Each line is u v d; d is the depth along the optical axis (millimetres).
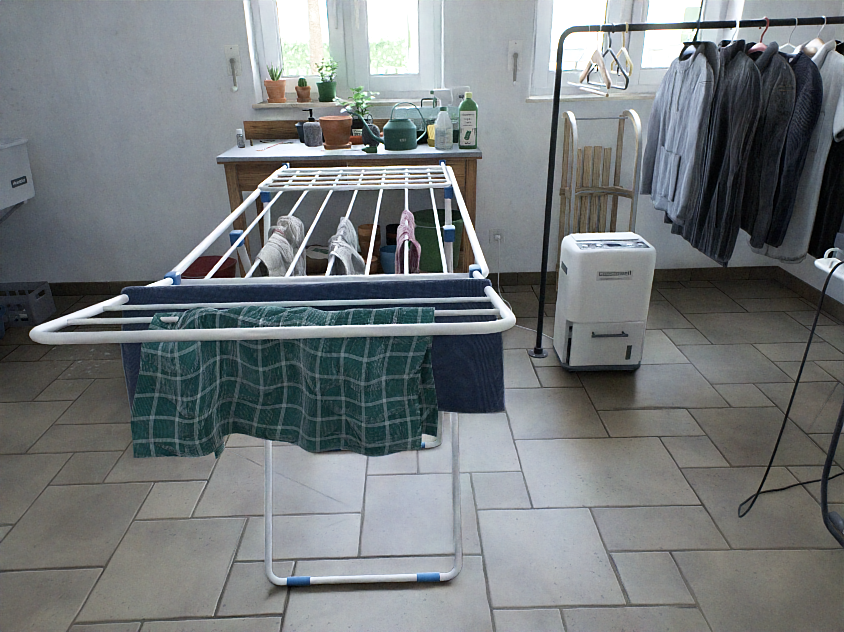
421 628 1468
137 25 2952
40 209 3304
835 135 2115
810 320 3016
